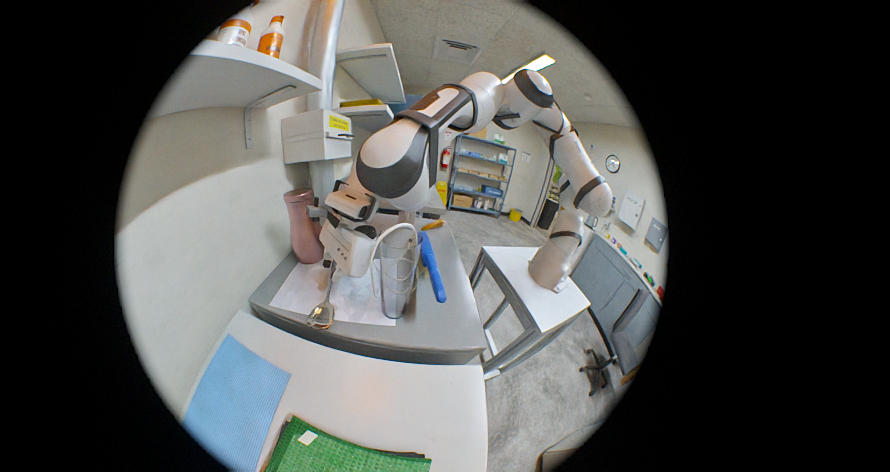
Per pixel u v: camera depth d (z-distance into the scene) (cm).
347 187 29.1
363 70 57.9
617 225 73.2
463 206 325.6
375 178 18.4
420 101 18.2
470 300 34.4
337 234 32.9
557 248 32.9
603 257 83.0
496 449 27.9
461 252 201.4
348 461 7.2
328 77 32.7
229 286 27.6
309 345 23.5
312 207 26.7
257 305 28.8
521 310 34.0
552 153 25.4
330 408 14.9
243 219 31.6
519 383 63.7
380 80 72.7
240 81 9.7
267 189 38.6
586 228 113.5
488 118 22.6
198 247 18.5
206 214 20.0
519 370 72.3
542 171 250.7
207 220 20.5
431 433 12.2
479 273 60.1
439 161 315.7
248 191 31.6
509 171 294.0
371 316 30.4
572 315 26.0
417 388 18.8
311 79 20.5
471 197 316.7
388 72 61.2
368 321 29.3
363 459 7.8
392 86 82.7
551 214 282.7
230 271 28.2
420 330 28.2
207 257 21.1
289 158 41.8
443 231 64.1
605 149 67.1
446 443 10.4
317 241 40.6
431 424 13.6
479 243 224.4
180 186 11.7
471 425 12.3
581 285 116.1
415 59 133.1
